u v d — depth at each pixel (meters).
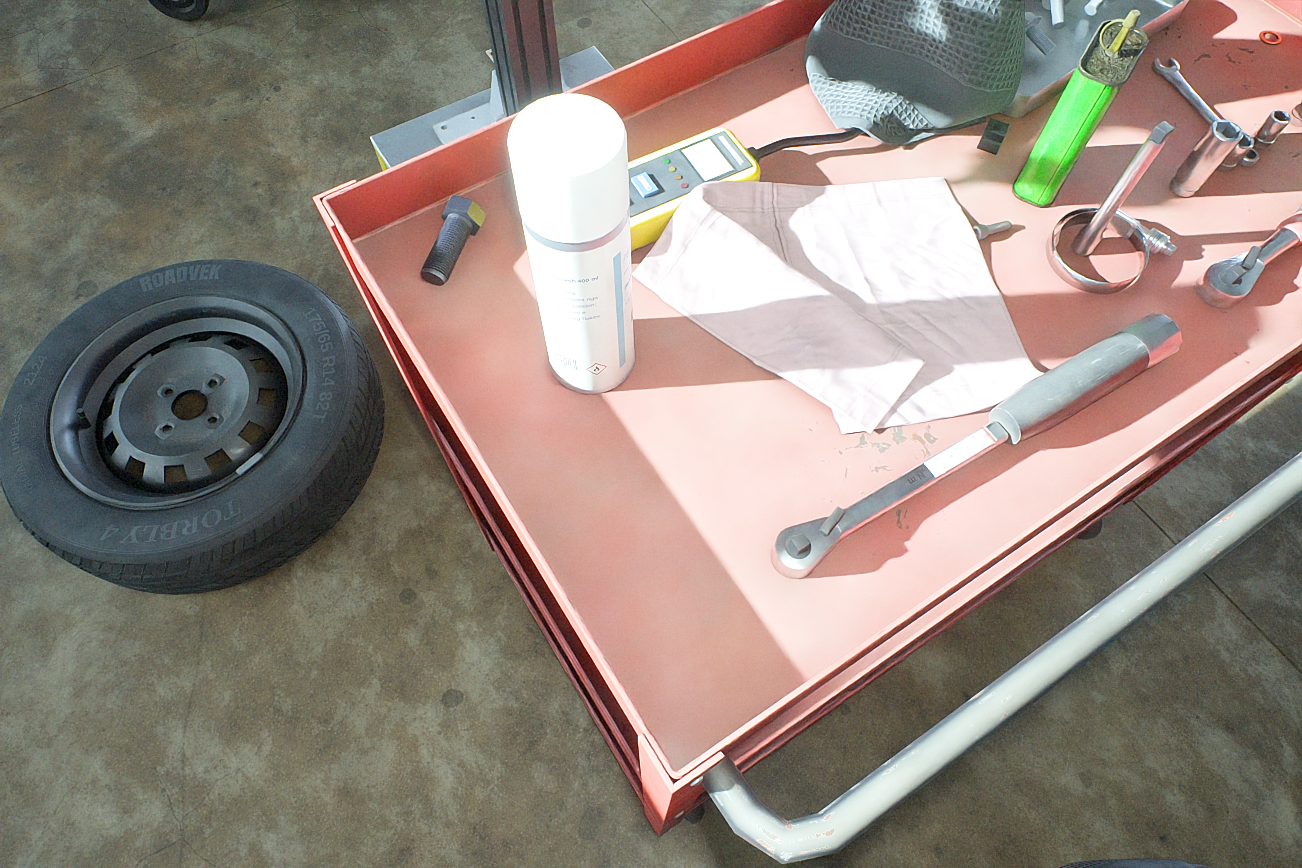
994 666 1.303
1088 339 0.640
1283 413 1.511
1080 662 0.481
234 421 1.337
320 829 1.197
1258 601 1.351
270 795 1.218
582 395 0.617
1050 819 1.203
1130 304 0.655
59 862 1.178
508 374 0.625
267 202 1.741
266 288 1.424
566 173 0.426
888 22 0.701
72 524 1.225
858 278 0.664
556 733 1.257
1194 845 1.188
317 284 1.644
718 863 1.177
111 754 1.244
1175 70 0.770
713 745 0.505
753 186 0.679
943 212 0.695
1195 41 0.796
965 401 0.611
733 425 0.605
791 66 0.780
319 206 0.634
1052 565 1.379
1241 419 1.505
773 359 0.623
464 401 0.614
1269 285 0.663
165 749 1.247
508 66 0.989
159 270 1.443
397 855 1.182
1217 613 1.342
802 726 1.102
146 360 1.390
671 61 0.727
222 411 1.362
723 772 0.466
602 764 1.237
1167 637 1.324
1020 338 0.640
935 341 0.636
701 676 0.523
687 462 0.592
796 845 0.436
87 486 1.260
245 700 1.279
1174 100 0.759
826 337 0.628
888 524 0.570
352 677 1.295
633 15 2.014
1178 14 0.794
